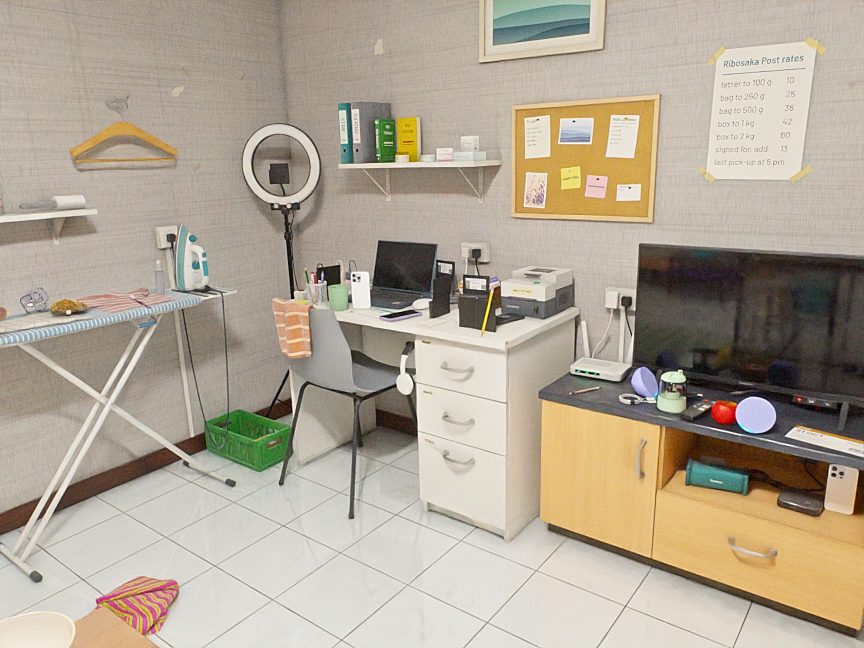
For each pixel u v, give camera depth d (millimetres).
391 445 3085
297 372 2610
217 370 3111
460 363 2211
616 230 2350
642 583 2054
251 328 3238
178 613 1982
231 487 2735
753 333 1977
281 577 2137
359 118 2703
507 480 2216
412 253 2738
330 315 2329
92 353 2623
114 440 2746
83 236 2535
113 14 2514
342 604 2000
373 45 2828
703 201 2149
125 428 2778
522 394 2216
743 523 1872
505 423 2151
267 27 3079
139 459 2833
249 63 3027
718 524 1917
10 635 792
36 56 2323
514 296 2357
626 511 2093
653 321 2157
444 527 2395
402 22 2711
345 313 2492
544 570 2133
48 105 2375
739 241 2109
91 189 2535
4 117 2269
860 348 1815
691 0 2041
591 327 2494
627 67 2202
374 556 2234
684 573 2071
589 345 2516
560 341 2401
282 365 3431
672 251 2070
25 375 2434
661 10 2099
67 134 2439
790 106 1937
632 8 2151
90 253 2565
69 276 2513
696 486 2037
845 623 1763
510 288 2360
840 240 1940
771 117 1973
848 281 1797
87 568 2216
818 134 1915
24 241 2371
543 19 2331
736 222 2102
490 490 2254
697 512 1949
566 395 2140
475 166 2650
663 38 2114
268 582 2114
